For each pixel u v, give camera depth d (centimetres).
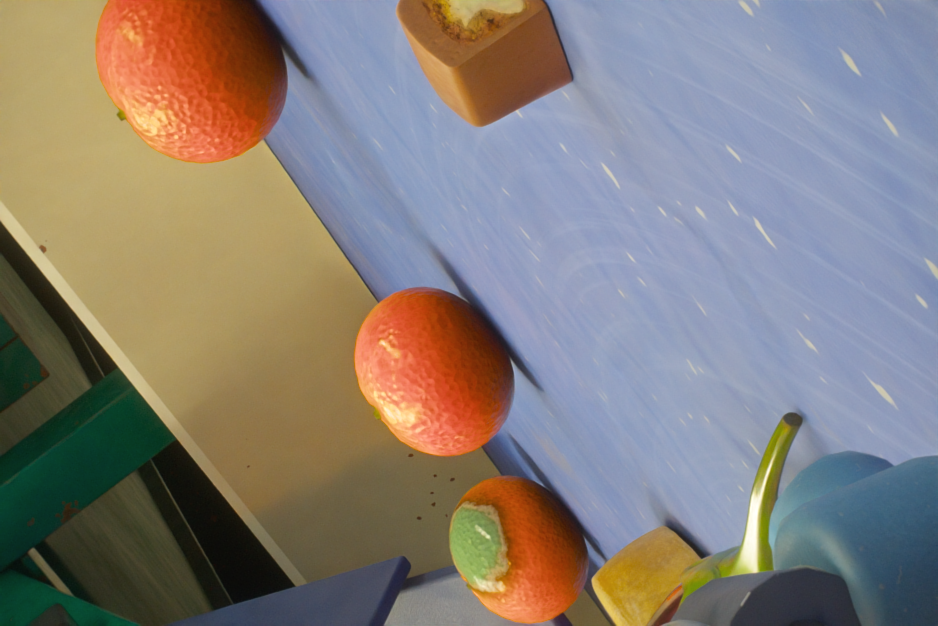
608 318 57.3
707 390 51.3
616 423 70.8
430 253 86.8
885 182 28.4
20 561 154.3
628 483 79.6
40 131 123.8
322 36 70.5
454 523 112.8
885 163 27.8
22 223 127.4
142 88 80.0
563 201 51.3
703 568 47.1
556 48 39.9
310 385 137.5
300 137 104.2
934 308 30.2
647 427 64.9
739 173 34.9
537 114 46.8
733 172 35.2
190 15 79.7
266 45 80.9
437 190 71.1
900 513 22.1
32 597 142.1
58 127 123.9
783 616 21.7
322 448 139.8
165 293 132.3
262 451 139.3
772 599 21.7
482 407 83.5
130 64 80.0
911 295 30.8
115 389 146.7
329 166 100.8
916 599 21.9
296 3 70.7
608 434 74.8
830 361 38.1
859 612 21.8
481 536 111.2
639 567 74.0
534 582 111.0
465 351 83.0
